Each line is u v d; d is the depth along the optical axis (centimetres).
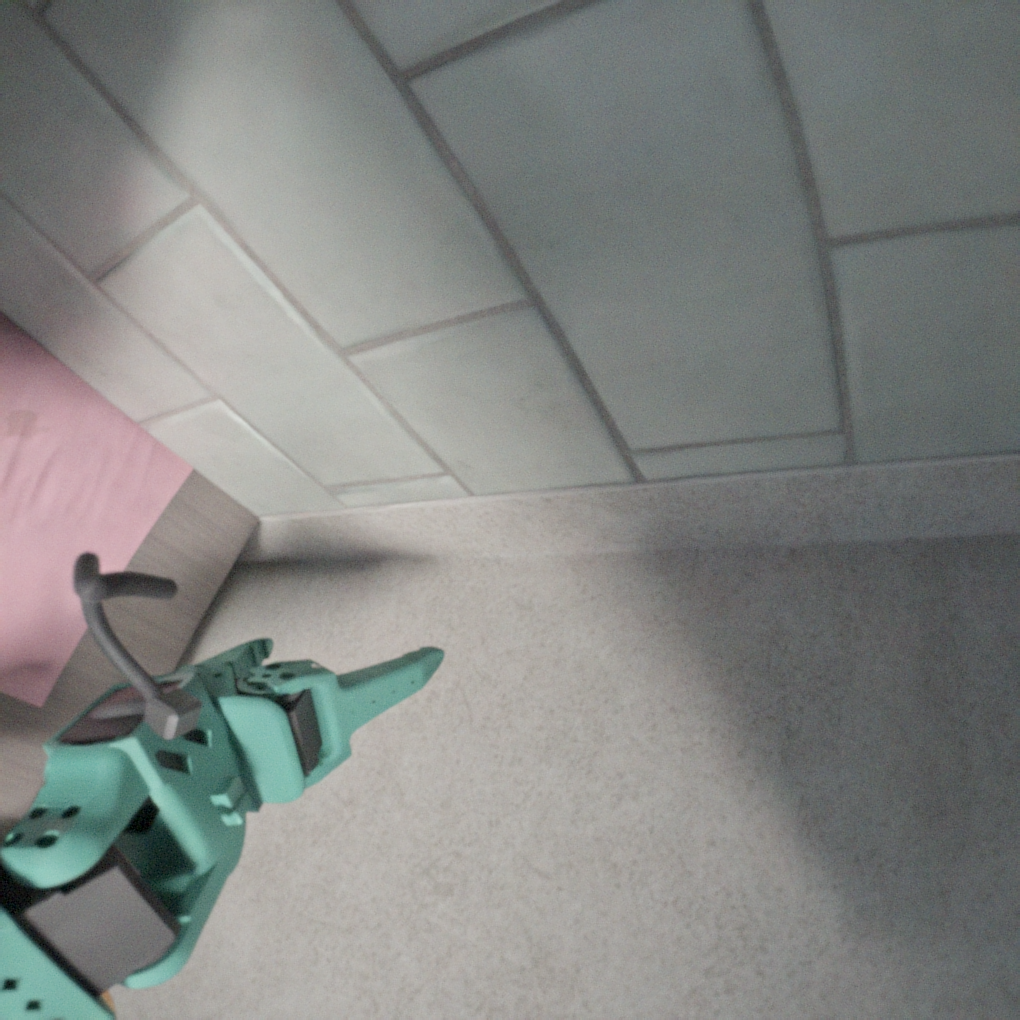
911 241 15.0
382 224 19.2
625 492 32.0
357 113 15.3
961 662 23.8
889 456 23.5
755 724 26.7
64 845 8.8
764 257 17.1
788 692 27.0
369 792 33.1
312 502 40.0
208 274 22.7
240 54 13.6
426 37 12.8
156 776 11.8
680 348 21.5
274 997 25.3
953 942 16.3
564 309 21.1
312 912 28.6
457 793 30.8
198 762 13.7
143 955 9.3
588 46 12.3
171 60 13.9
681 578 34.4
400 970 24.4
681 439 26.1
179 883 12.1
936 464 23.0
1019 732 20.5
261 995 25.6
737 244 17.0
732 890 21.8
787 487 28.3
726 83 12.5
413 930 25.9
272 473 37.5
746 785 24.8
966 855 18.4
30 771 27.1
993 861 17.7
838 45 10.7
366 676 20.7
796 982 17.9
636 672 31.5
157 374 30.2
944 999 15.0
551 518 36.2
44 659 29.2
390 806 31.8
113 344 28.4
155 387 31.4
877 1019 15.5
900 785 21.6
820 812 22.5
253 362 27.6
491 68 13.4
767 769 24.9
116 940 8.9
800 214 15.4
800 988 17.6
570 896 24.4
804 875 20.9
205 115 15.7
